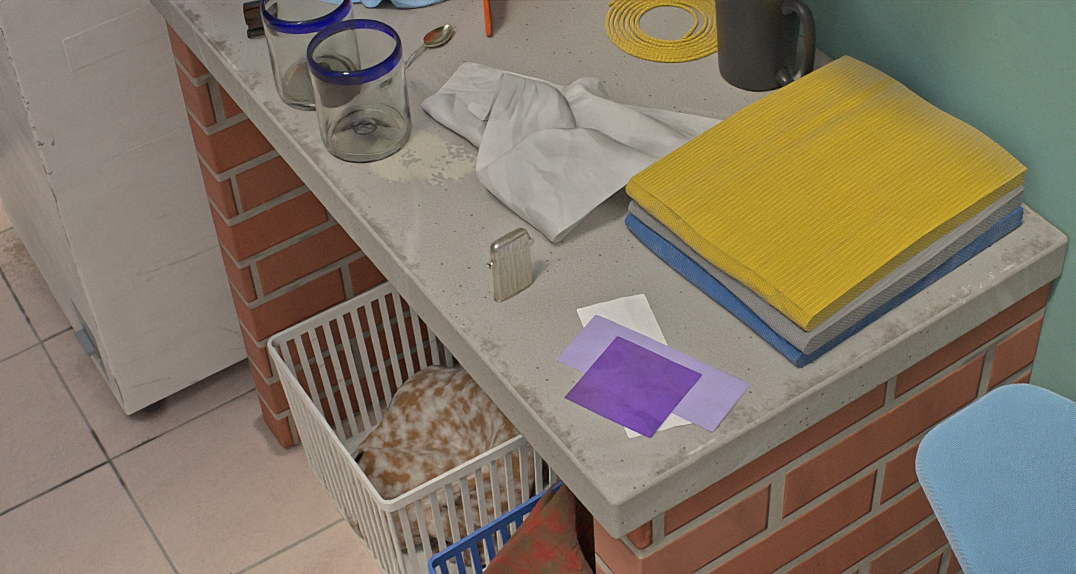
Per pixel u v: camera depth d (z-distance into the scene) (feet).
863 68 4.924
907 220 4.422
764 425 4.252
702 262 4.495
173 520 7.613
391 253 4.764
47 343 8.504
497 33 5.510
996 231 4.613
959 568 5.670
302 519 7.587
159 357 7.801
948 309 4.483
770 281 4.288
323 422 6.879
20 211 8.327
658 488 4.131
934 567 5.532
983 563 3.817
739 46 5.091
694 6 5.548
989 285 4.543
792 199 4.486
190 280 7.641
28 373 8.351
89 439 8.003
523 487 7.022
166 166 7.183
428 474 7.412
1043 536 3.862
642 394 4.302
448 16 5.597
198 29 5.635
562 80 5.303
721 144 4.696
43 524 7.622
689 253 4.532
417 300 4.722
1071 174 4.556
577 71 5.334
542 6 5.611
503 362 4.419
